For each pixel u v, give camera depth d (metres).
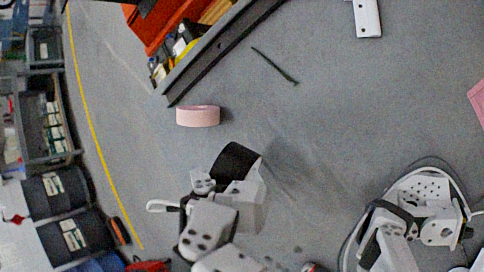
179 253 0.143
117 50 2.036
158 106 0.524
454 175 0.220
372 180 0.291
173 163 0.521
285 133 0.360
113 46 2.078
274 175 0.380
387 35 0.255
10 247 1.949
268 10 0.333
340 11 0.284
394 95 0.262
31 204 2.109
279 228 0.387
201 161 0.469
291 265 0.382
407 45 0.241
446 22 0.203
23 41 3.017
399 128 0.263
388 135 0.273
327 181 0.330
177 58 1.100
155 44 1.379
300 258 0.370
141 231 2.265
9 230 2.056
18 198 2.373
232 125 0.414
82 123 2.816
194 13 1.282
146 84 1.808
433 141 0.237
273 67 0.351
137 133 1.975
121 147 2.192
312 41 0.315
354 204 0.309
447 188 0.216
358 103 0.292
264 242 0.410
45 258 2.260
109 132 2.314
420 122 0.246
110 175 2.469
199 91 0.447
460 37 0.195
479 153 0.196
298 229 0.367
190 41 1.058
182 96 0.472
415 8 0.224
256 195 0.209
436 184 0.225
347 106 0.301
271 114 0.369
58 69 3.060
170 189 1.815
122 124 2.116
